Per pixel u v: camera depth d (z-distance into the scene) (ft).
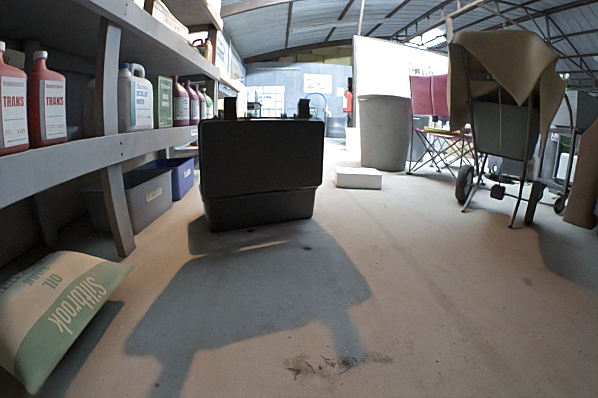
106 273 1.535
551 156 6.109
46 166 1.096
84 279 1.307
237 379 1.169
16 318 0.698
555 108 1.864
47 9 1.120
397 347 1.400
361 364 1.294
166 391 0.990
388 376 1.178
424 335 1.470
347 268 2.412
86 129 2.408
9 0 0.698
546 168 6.384
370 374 1.210
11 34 1.130
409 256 2.593
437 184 6.014
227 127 2.649
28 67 1.558
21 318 0.722
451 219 3.634
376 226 3.420
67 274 1.217
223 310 1.768
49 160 1.123
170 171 3.769
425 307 1.764
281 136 2.959
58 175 1.226
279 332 1.586
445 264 2.373
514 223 3.357
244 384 1.140
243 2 10.157
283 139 2.981
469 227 3.296
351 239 3.037
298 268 2.413
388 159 7.320
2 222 1.562
